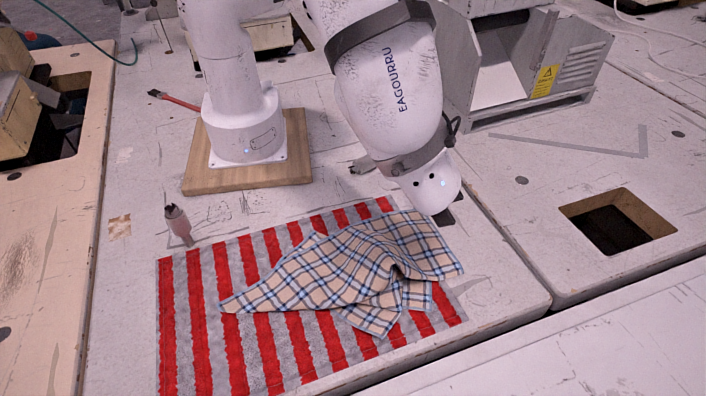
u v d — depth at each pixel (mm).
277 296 484
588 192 621
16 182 658
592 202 630
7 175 671
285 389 419
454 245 553
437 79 288
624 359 452
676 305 497
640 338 468
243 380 426
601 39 694
